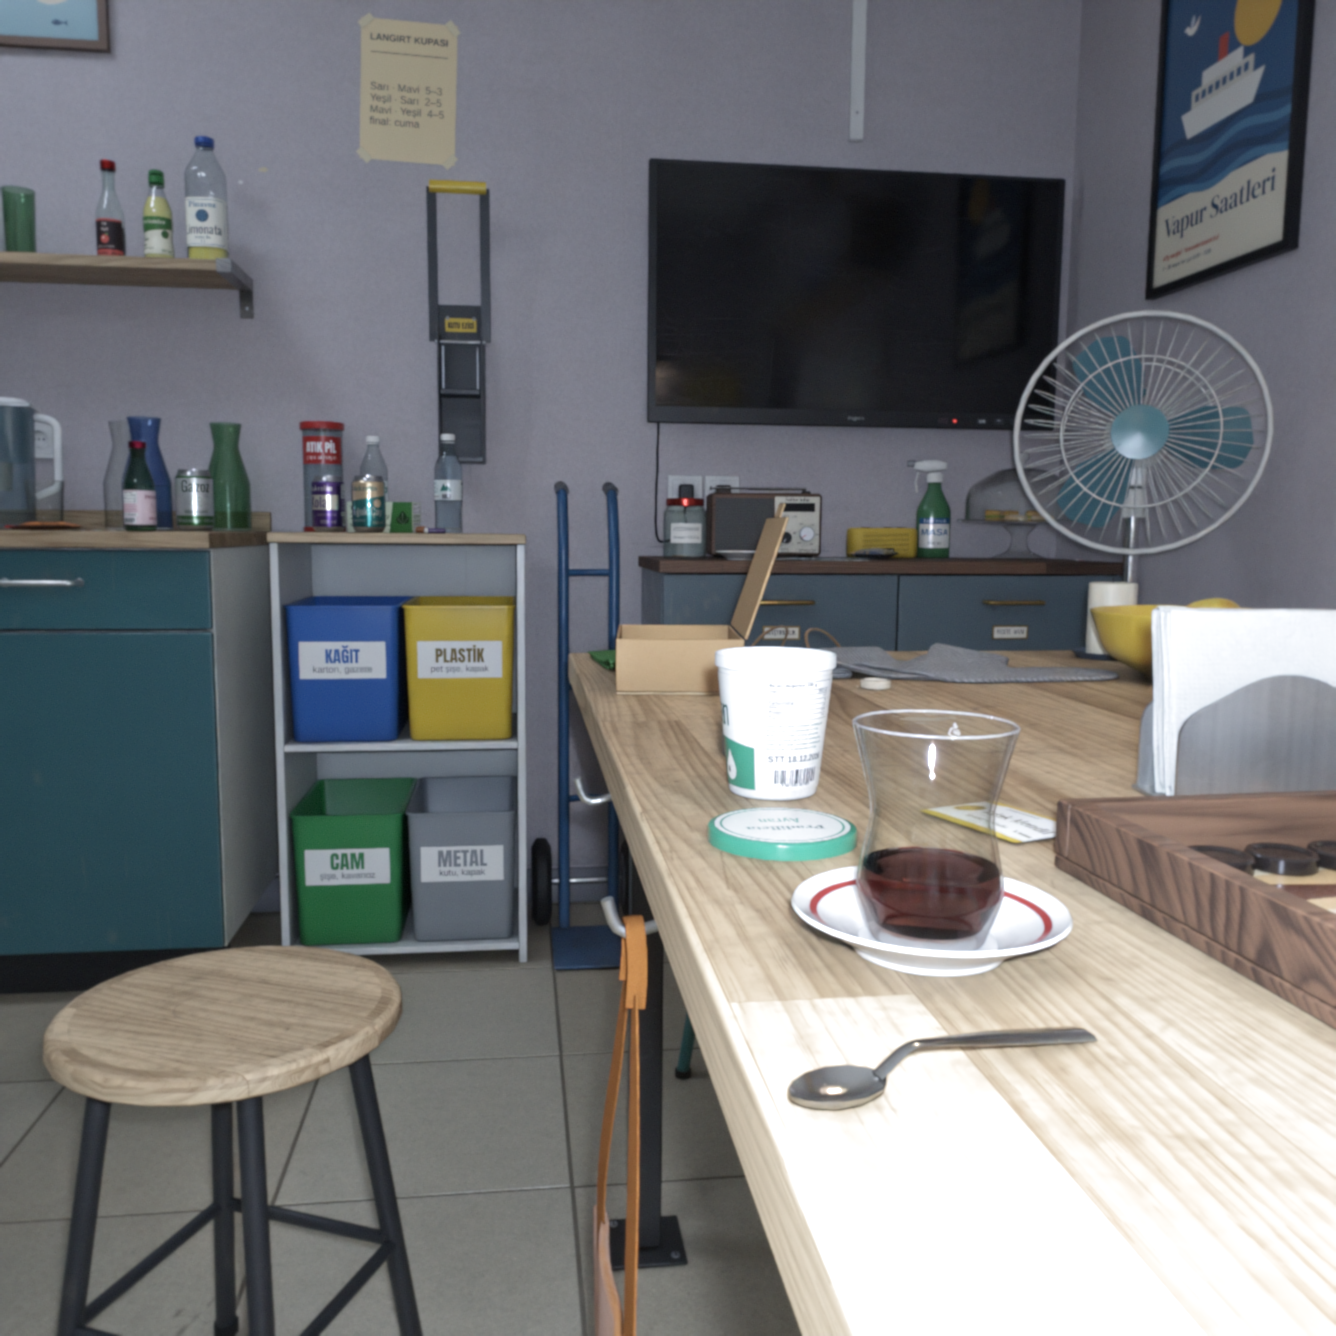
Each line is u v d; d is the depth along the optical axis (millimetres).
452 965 2394
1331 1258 255
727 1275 1405
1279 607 2031
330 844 2349
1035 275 2705
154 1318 1320
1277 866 517
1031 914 444
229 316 2565
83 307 2525
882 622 2403
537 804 2783
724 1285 1386
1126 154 2529
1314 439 1939
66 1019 1052
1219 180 2175
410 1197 1565
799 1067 343
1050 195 2687
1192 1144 302
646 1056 1415
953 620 2422
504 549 2678
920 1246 258
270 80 2519
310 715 2318
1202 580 2258
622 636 1277
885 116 2695
